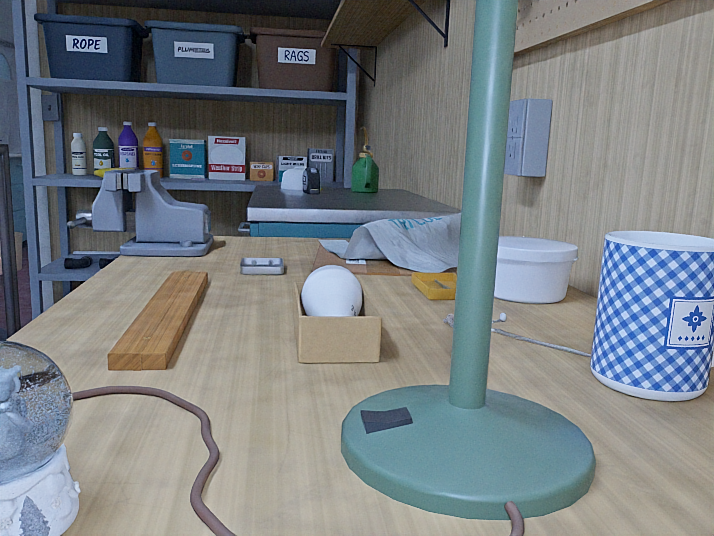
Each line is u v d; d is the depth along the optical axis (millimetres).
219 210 3123
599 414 438
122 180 951
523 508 309
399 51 2097
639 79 719
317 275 589
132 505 309
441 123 1563
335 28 2196
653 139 691
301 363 517
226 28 2599
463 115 1383
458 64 1425
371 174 1758
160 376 478
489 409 370
